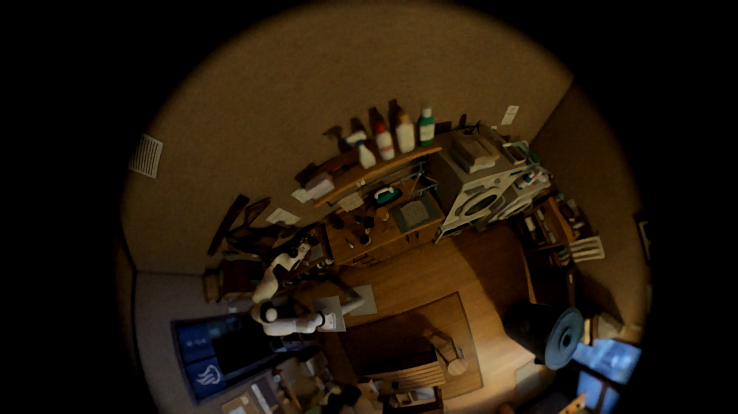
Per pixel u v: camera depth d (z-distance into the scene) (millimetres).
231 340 1632
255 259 1292
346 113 429
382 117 501
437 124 591
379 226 1112
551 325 619
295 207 925
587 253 490
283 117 323
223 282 869
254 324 2274
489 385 1282
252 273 1240
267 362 1371
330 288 2125
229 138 252
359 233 1151
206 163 256
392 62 219
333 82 264
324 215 1195
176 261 476
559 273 832
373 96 374
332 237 1219
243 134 282
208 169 286
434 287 1732
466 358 1479
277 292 1647
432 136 476
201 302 788
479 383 1341
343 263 1279
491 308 1484
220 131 198
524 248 1410
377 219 1123
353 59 187
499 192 711
